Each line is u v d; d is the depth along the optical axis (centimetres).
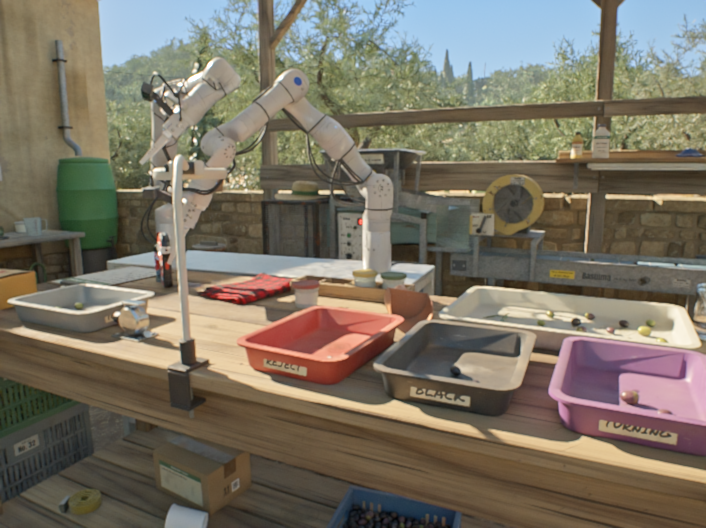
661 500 59.2
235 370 85.7
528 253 294.9
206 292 138.2
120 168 2302.3
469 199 301.9
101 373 101.8
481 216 276.7
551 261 260.5
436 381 68.9
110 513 141.3
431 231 289.7
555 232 310.0
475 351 92.6
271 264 188.7
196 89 146.3
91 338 102.5
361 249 296.6
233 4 984.1
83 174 425.0
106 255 448.7
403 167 317.5
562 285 313.1
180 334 105.2
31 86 421.0
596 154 267.5
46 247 445.5
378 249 168.0
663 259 264.6
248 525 137.0
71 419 195.4
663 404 70.5
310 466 81.8
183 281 84.0
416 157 317.1
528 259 265.4
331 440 79.1
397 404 72.7
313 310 105.4
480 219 277.3
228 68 147.7
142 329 102.6
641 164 253.2
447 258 344.9
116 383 100.2
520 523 67.5
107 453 172.7
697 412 67.7
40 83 427.7
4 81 400.7
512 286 326.7
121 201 472.6
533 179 296.1
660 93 1063.1
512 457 62.5
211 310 123.7
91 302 128.8
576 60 1364.4
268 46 362.0
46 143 437.7
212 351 94.9
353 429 76.9
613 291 301.4
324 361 76.2
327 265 186.0
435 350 93.7
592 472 58.5
